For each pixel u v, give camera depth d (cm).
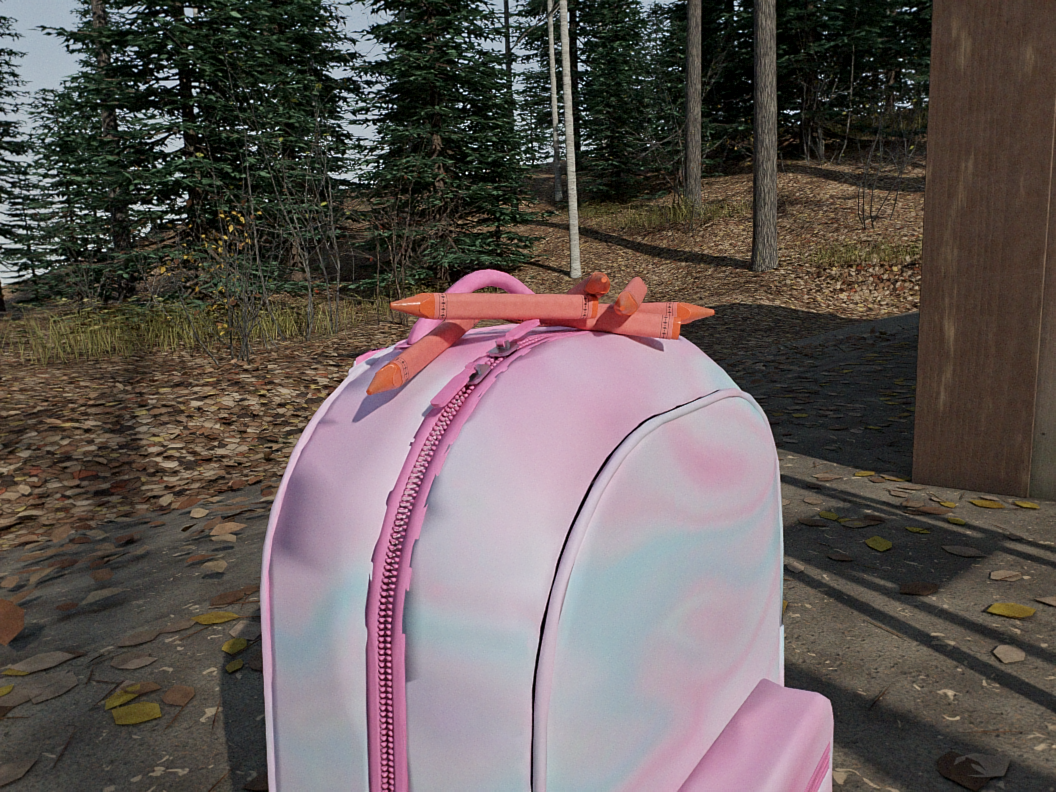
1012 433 149.3
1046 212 140.4
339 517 31.5
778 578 49.5
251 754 78.0
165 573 144.9
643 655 32.8
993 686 85.2
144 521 238.8
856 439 203.0
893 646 94.9
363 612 29.9
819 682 87.5
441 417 31.4
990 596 107.6
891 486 160.6
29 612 132.0
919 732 77.5
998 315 147.7
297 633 32.5
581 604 28.6
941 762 72.3
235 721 84.0
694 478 36.3
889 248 1032.2
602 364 34.6
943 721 79.2
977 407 152.4
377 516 30.3
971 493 153.9
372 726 30.1
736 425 40.9
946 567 118.1
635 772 33.5
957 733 77.1
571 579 28.3
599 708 30.1
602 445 31.0
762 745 41.5
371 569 29.8
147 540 194.6
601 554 29.5
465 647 27.7
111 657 98.9
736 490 40.7
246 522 193.8
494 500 28.8
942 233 151.5
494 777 27.9
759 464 44.0
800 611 105.3
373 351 39.9
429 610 28.2
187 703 87.9
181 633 105.5
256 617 109.7
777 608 49.9
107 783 74.2
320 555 31.6
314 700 32.2
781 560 49.9
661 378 36.9
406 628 28.6
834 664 91.2
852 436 206.6
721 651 41.0
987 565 118.2
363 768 30.7
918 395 158.8
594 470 30.2
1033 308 144.0
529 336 36.9
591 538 29.0
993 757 72.7
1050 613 101.8
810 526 138.5
